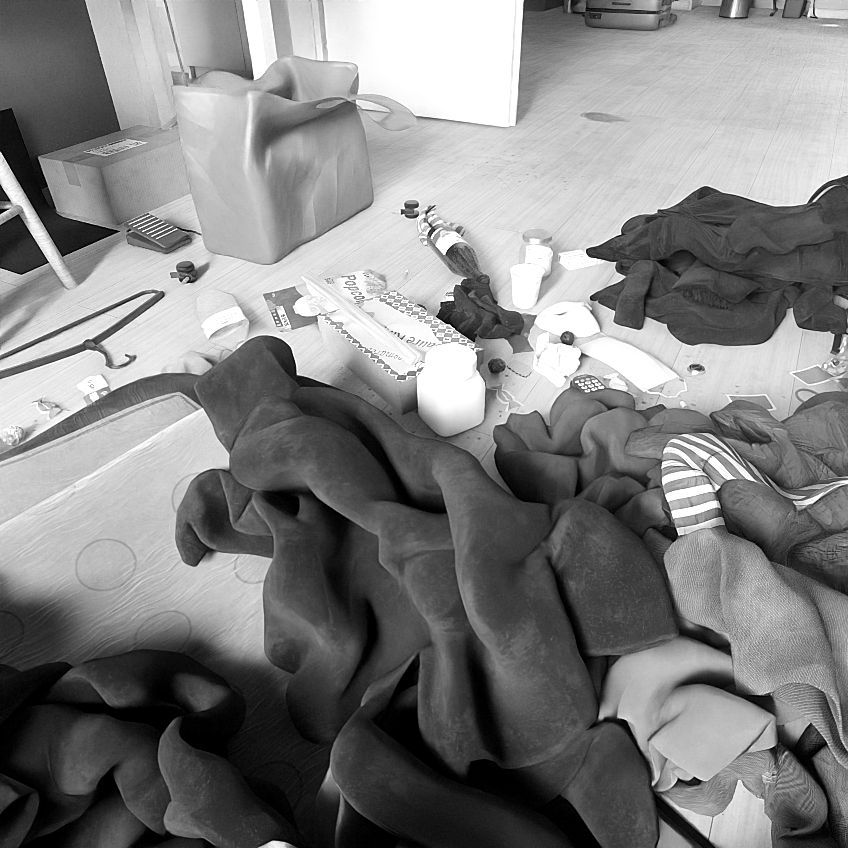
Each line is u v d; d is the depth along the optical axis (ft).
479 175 6.489
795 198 5.857
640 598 1.960
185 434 2.685
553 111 8.470
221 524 2.435
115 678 1.881
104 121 6.237
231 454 2.352
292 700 2.095
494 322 4.043
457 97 7.909
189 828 1.551
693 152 6.982
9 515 2.639
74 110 5.946
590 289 4.528
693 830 1.864
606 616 1.959
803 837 1.677
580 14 16.219
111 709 1.929
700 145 7.182
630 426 2.944
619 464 2.943
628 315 4.066
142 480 2.590
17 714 1.829
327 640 2.114
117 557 2.415
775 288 4.049
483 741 1.845
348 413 2.638
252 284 4.692
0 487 2.655
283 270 4.864
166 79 6.648
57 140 5.889
